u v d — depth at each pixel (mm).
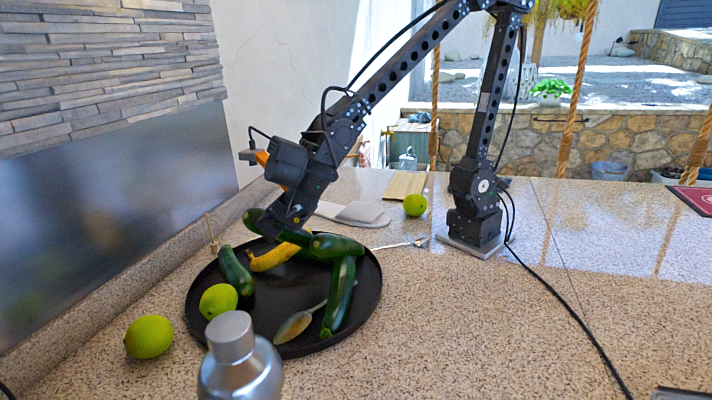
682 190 1095
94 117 621
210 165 945
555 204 1058
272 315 681
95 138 643
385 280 766
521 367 554
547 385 524
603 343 589
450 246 876
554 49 7433
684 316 634
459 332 624
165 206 809
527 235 906
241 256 874
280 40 1263
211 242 894
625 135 3266
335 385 540
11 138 507
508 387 524
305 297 724
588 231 911
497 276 761
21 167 538
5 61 500
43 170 567
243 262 849
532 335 611
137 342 568
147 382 560
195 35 834
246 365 376
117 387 554
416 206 987
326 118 608
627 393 501
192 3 821
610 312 651
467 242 860
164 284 789
